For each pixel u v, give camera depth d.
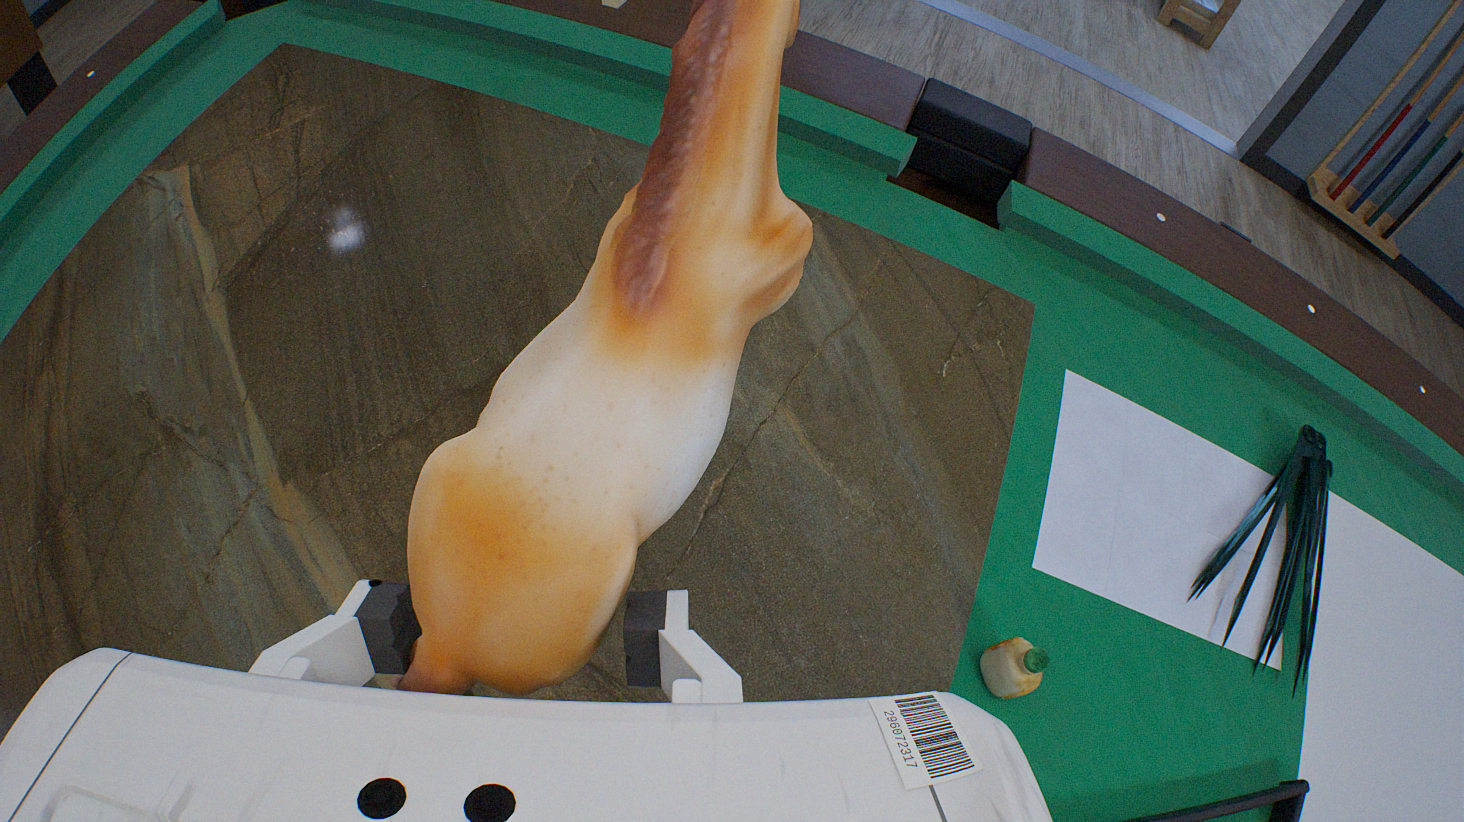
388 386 0.520
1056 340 0.643
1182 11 2.670
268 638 0.418
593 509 0.130
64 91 0.585
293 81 0.671
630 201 0.134
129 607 0.402
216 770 0.089
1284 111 2.013
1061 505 0.561
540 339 0.147
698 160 0.120
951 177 0.793
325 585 0.443
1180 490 0.587
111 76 0.602
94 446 0.449
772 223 0.144
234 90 0.656
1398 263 2.194
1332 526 0.600
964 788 0.099
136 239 0.546
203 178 0.591
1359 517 0.613
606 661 0.454
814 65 0.723
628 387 0.134
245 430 0.483
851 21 2.188
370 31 0.727
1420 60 1.532
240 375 0.502
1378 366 0.680
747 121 0.122
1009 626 0.506
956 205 0.854
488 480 0.127
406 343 0.539
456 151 0.644
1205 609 0.535
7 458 0.423
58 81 1.657
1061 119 2.122
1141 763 0.467
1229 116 2.448
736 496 0.523
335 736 0.101
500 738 0.106
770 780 0.102
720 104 0.118
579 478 0.130
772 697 0.459
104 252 0.533
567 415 0.132
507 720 0.110
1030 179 0.690
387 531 0.469
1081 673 0.496
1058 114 2.133
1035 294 0.666
